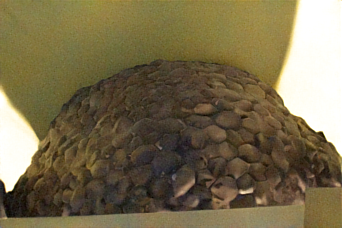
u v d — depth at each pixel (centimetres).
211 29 16.9
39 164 14.7
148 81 13.8
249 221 9.3
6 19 15.7
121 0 16.1
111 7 16.1
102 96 14.1
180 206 11.9
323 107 18.4
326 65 18.0
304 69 17.9
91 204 12.4
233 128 12.6
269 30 17.2
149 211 12.0
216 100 13.0
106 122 13.4
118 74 15.0
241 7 16.8
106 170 12.4
